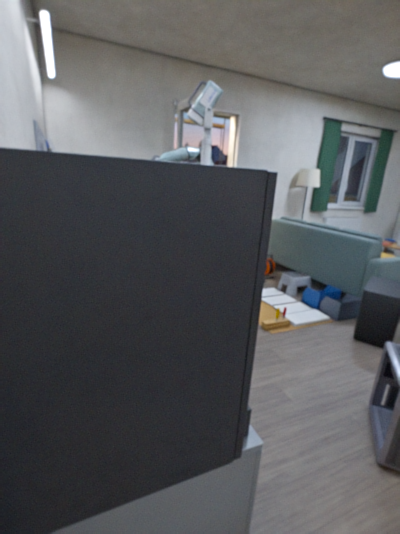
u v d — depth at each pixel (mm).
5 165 323
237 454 640
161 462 551
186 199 419
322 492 1294
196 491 756
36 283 371
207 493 776
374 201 5895
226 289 495
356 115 5202
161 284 442
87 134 3605
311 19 2710
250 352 564
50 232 360
